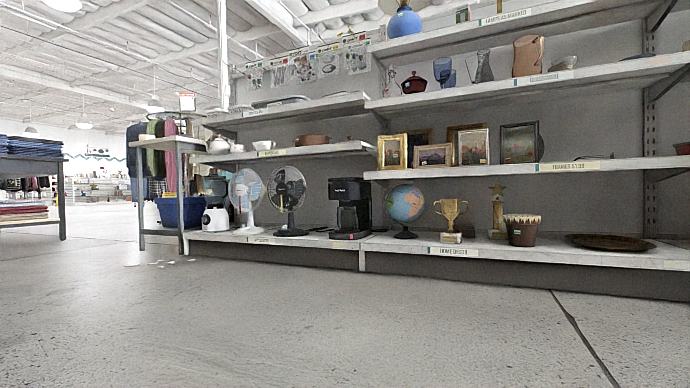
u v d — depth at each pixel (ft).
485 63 5.300
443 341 2.556
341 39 6.430
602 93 4.643
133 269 5.315
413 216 4.846
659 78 4.013
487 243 4.343
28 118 64.831
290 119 6.475
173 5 24.047
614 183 4.611
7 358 2.451
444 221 5.654
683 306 3.159
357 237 4.934
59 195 9.035
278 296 3.758
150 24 28.170
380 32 6.005
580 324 2.807
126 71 37.546
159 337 2.750
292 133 7.001
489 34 4.710
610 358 2.247
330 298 3.644
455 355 2.337
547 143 4.953
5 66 37.063
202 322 3.050
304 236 5.451
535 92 4.390
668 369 2.098
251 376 2.132
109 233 10.566
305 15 26.765
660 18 4.149
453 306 3.306
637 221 4.511
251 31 29.301
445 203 4.382
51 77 41.055
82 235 10.194
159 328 2.936
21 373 2.236
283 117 6.223
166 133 12.402
